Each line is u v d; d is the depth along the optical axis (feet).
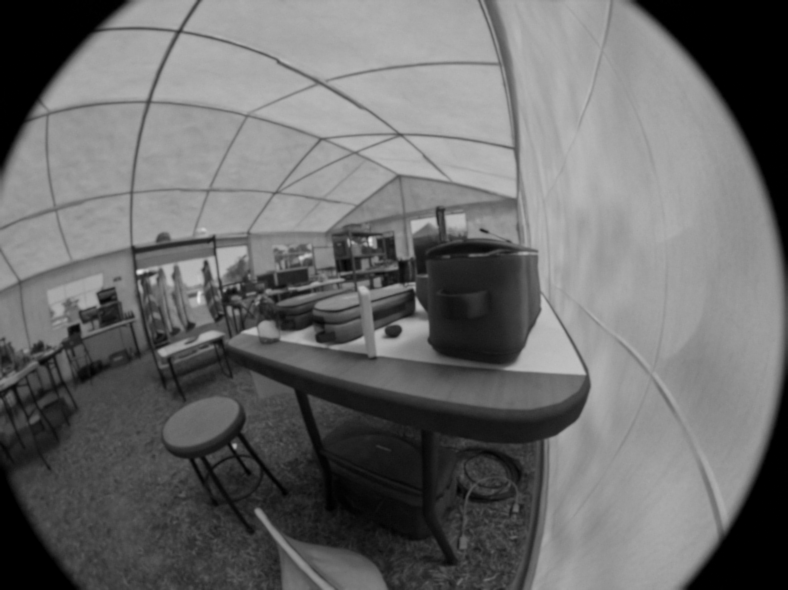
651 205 0.439
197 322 18.863
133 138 3.757
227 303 6.251
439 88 4.292
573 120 0.948
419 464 2.047
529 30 0.602
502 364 0.682
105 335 7.733
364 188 19.255
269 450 3.285
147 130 4.017
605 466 0.721
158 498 1.748
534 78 1.279
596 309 1.330
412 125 7.652
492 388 0.566
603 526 0.451
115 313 7.648
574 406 0.426
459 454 2.968
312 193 16.583
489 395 0.539
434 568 1.343
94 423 2.777
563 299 2.554
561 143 1.428
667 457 0.266
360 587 0.757
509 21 0.778
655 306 0.526
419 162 13.345
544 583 0.587
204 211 11.500
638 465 0.429
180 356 6.339
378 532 1.899
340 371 0.792
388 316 1.281
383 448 2.311
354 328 1.088
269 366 0.943
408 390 0.626
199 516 1.749
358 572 0.908
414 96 5.094
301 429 3.930
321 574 0.744
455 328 0.711
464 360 0.757
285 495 2.428
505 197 14.990
